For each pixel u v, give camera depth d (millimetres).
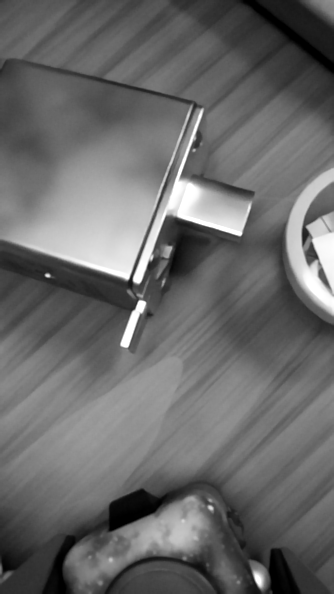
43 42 159
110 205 113
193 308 138
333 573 122
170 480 129
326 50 142
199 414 132
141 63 155
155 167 114
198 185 126
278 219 141
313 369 132
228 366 134
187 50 155
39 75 121
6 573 120
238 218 124
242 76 151
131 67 155
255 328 136
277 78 151
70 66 156
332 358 133
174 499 104
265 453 129
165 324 138
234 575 94
